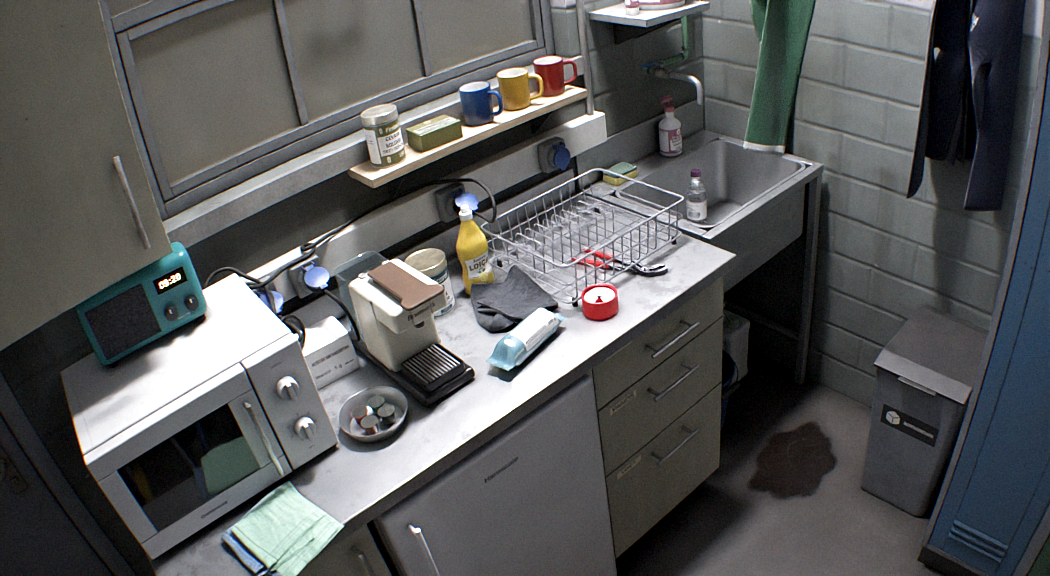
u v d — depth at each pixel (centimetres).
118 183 100.1
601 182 223.9
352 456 133.9
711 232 193.4
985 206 183.2
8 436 115.9
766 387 274.3
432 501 134.6
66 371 117.1
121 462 100.8
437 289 137.0
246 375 115.6
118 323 114.0
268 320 126.4
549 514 163.9
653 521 211.0
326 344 148.9
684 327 184.9
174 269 119.3
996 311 146.7
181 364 116.8
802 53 213.5
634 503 198.7
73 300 99.4
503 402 144.5
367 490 126.4
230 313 129.6
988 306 204.6
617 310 166.7
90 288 101.4
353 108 165.0
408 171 160.9
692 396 200.4
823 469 237.0
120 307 113.4
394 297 138.6
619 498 191.9
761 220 213.0
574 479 166.1
